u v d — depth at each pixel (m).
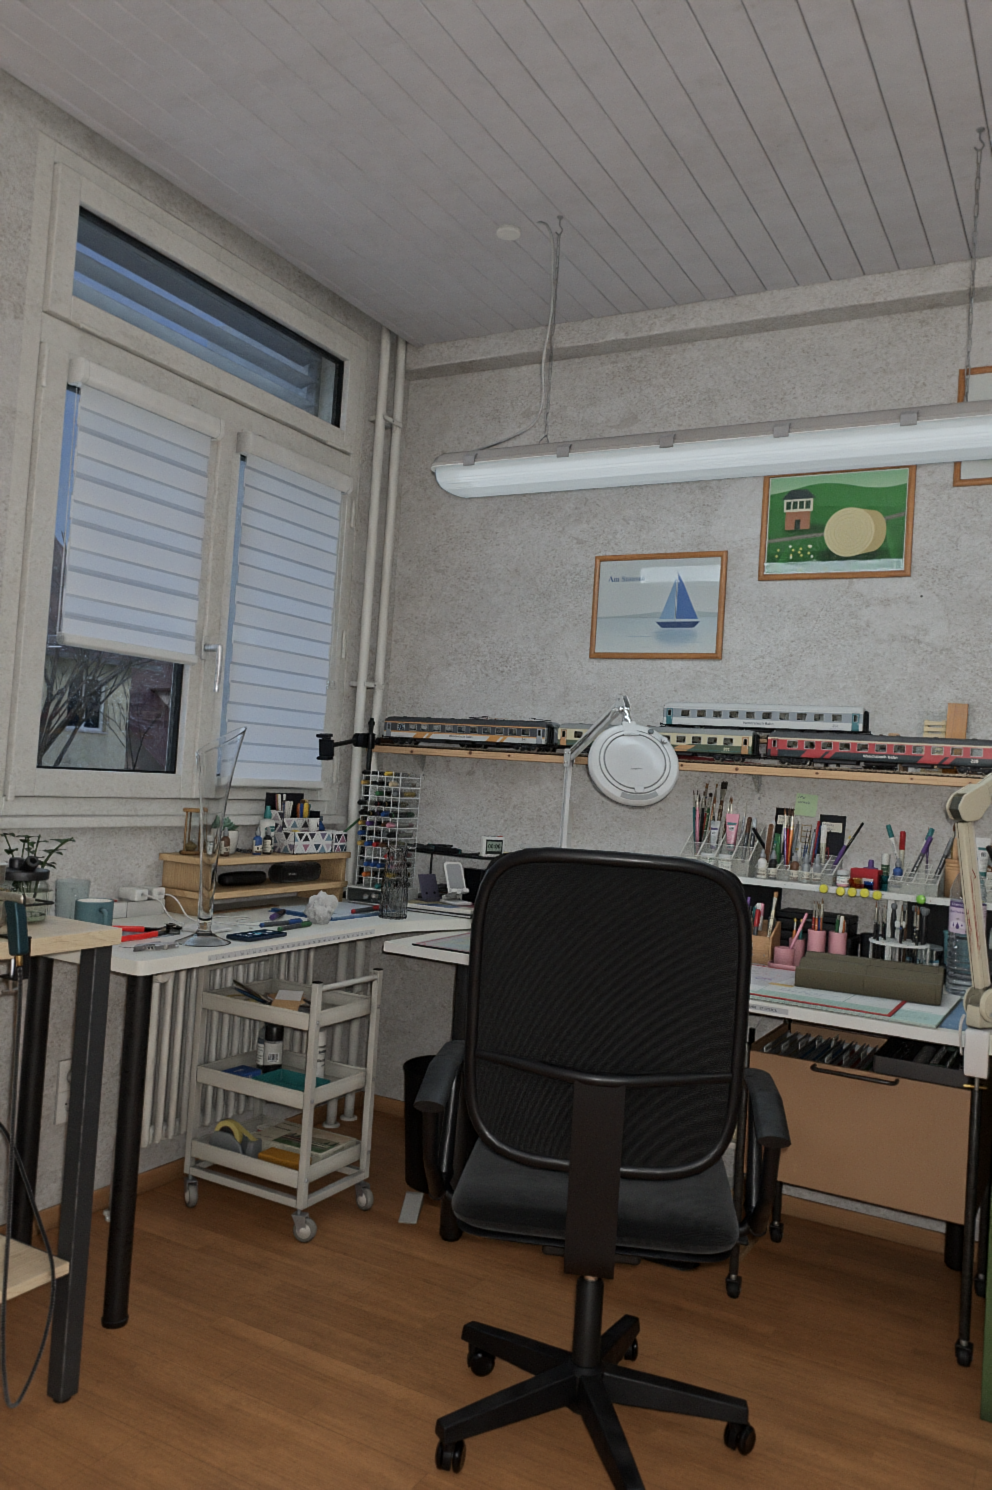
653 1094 1.734
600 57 2.194
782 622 3.206
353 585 3.665
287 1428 1.956
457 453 2.859
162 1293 2.412
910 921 2.976
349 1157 2.905
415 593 3.836
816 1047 2.708
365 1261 2.632
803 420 2.422
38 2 2.141
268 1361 2.168
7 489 2.512
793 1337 2.401
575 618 3.531
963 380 2.992
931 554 3.019
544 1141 1.761
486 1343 2.130
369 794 3.353
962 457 2.331
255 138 2.562
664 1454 1.952
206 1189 3.003
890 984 2.485
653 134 2.443
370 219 2.908
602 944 1.723
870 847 3.050
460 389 3.796
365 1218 2.880
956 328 3.022
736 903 1.718
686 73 2.226
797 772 2.995
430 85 2.320
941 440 2.286
